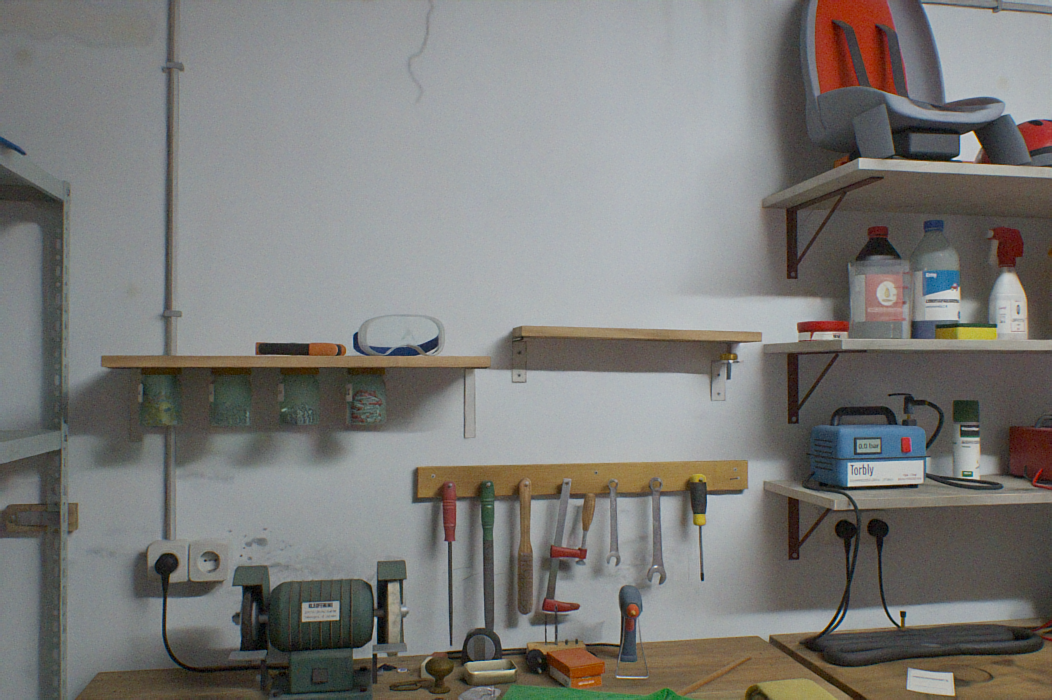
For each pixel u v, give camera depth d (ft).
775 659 5.634
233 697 4.980
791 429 6.303
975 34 6.629
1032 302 6.671
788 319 6.315
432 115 5.893
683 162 6.199
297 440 5.699
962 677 5.282
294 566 5.681
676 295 6.170
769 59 6.329
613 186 6.105
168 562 5.323
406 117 5.863
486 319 5.931
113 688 5.113
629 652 5.587
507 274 5.962
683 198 6.193
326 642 4.904
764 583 6.245
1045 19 6.740
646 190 6.147
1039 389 6.667
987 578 6.559
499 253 5.955
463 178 5.922
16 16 5.446
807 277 6.348
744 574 6.220
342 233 5.775
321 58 5.772
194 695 5.008
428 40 5.898
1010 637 5.878
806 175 6.362
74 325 5.475
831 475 5.734
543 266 6.007
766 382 6.277
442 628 5.840
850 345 5.254
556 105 6.045
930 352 6.129
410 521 5.816
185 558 5.418
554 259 6.022
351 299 5.777
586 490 5.966
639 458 6.101
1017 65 6.688
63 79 5.490
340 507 5.739
